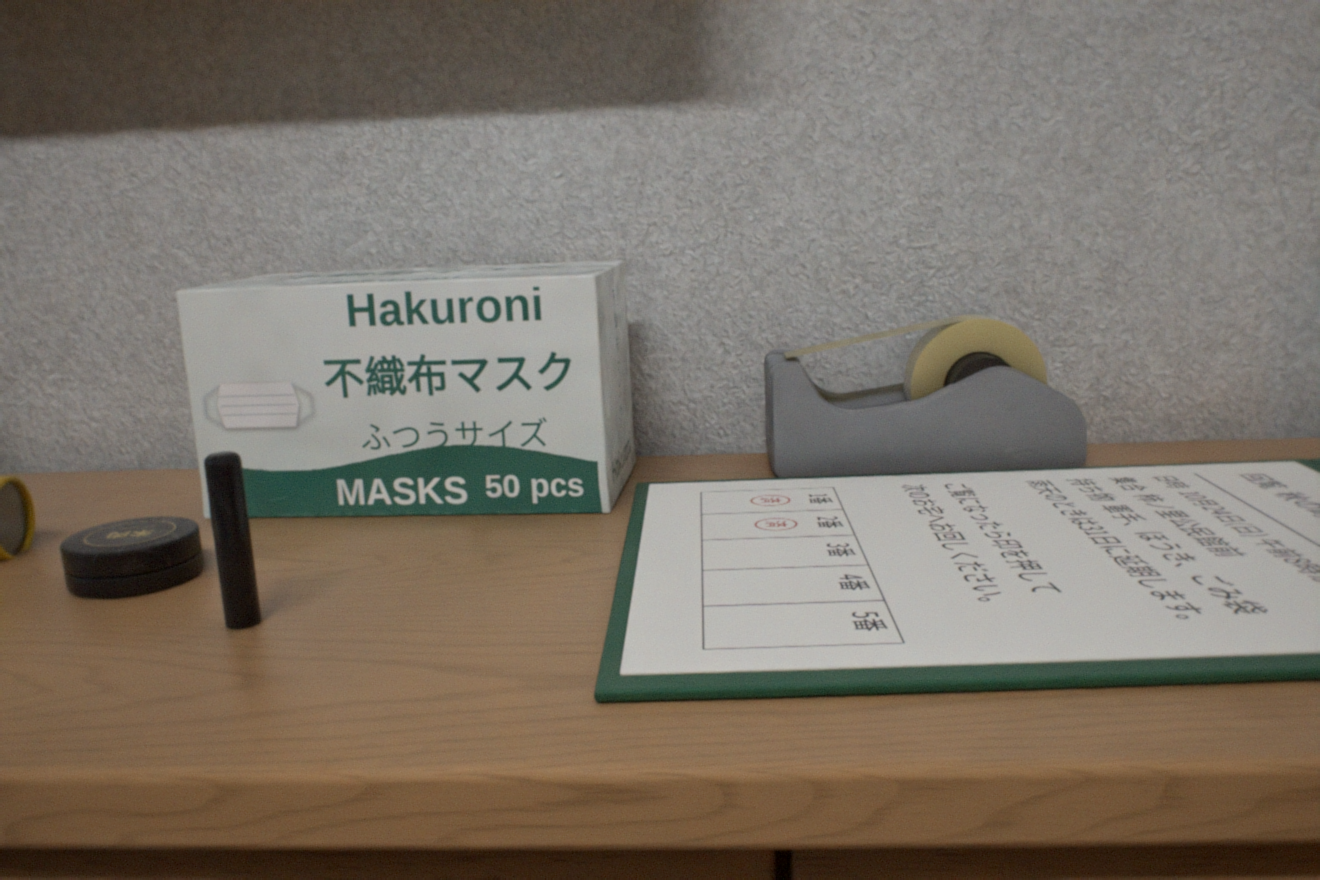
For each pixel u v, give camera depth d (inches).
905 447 21.20
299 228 23.99
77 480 23.95
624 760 11.19
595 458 19.57
